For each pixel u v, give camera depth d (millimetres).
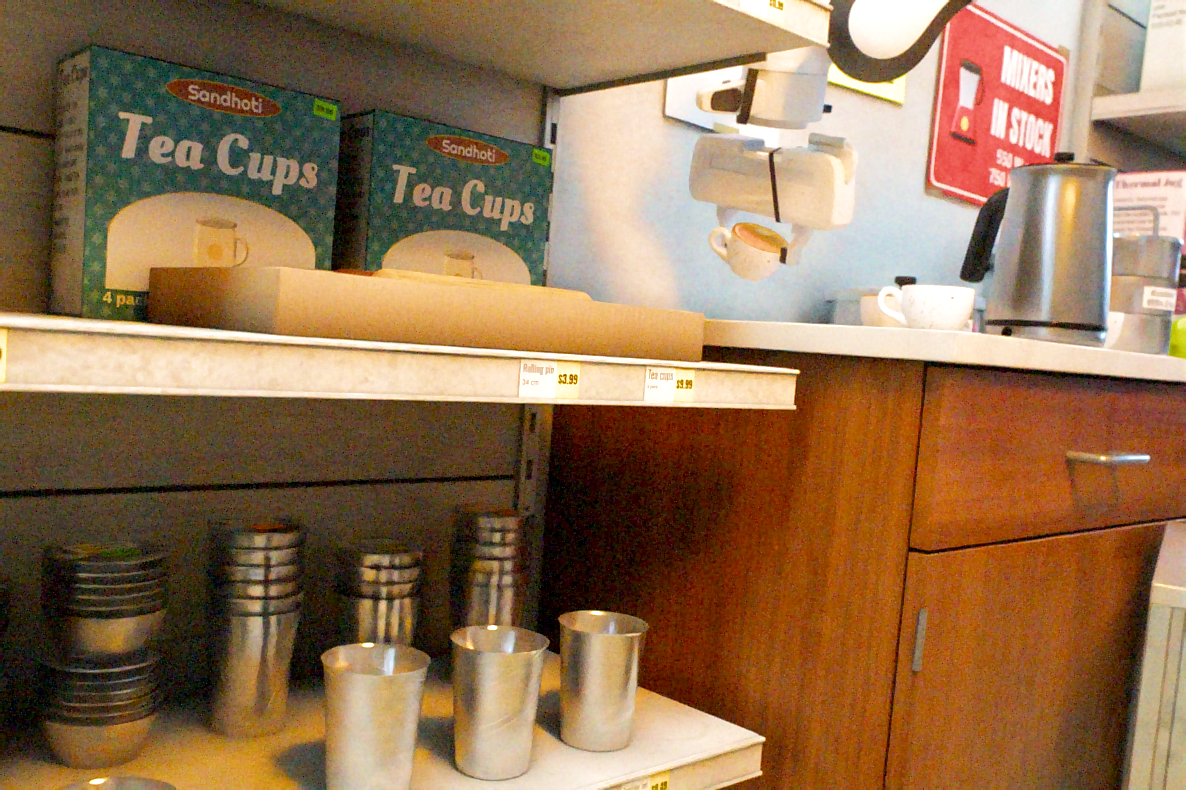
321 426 1016
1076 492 1061
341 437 1031
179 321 746
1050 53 1890
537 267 1050
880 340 900
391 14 917
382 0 880
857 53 991
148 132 794
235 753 831
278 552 853
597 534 1175
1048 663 1062
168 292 760
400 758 747
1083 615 1104
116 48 859
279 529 909
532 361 734
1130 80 2072
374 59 1010
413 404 1081
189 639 951
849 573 940
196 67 902
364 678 727
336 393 637
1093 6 1952
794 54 1084
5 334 517
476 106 1091
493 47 998
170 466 925
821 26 899
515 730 814
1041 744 1072
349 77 995
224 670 855
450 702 982
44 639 873
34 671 868
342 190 953
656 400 818
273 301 643
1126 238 1285
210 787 768
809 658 970
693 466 1073
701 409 1065
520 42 974
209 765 805
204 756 821
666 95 1295
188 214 820
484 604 1007
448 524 1126
